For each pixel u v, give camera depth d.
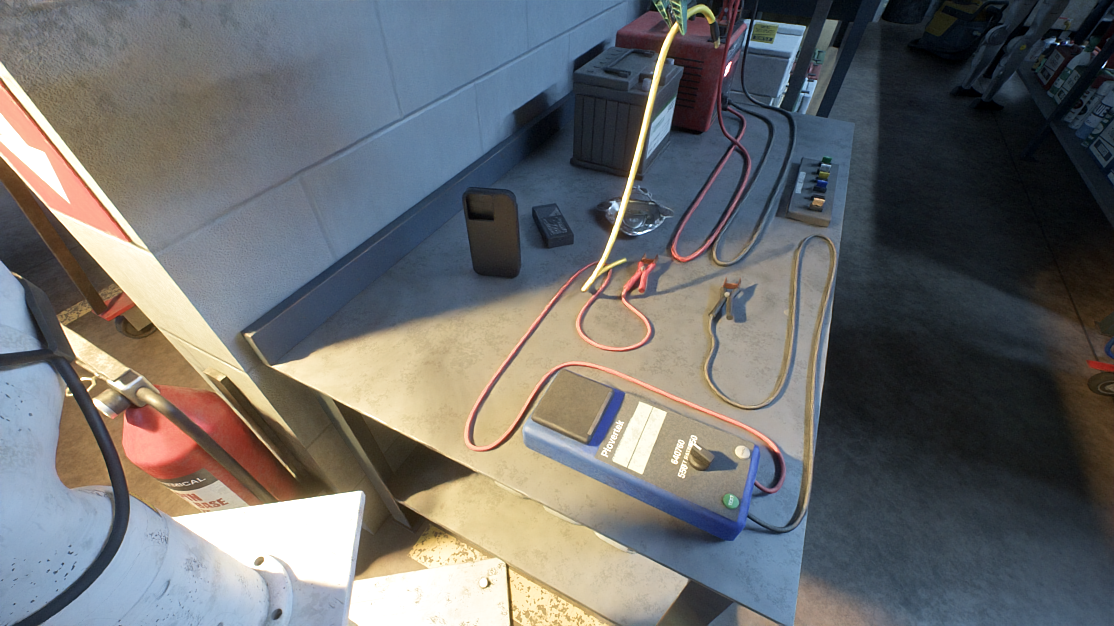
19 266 1.730
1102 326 1.550
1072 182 2.284
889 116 2.849
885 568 1.026
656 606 0.828
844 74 1.870
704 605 0.550
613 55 0.976
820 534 1.076
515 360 0.630
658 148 1.035
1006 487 1.163
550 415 0.502
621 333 0.668
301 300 0.626
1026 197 2.176
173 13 0.425
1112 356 1.444
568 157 1.057
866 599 0.983
